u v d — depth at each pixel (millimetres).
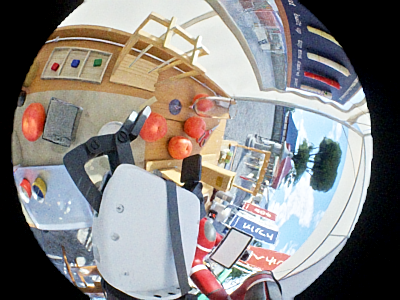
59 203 125
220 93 534
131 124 88
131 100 265
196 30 212
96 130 213
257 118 5276
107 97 212
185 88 395
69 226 133
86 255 533
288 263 304
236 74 440
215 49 307
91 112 191
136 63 226
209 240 447
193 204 105
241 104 3005
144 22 82
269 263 539
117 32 121
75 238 494
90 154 55
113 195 50
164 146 395
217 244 480
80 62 114
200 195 144
